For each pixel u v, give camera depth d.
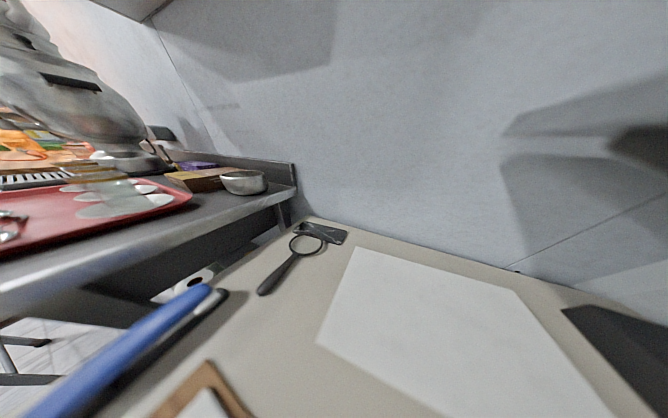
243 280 0.248
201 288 0.187
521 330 0.188
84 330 0.620
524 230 0.252
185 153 0.600
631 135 0.093
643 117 0.068
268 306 0.211
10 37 0.283
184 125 0.512
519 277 0.278
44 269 0.142
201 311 0.195
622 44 0.129
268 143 0.389
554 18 0.135
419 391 0.137
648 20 0.119
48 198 0.286
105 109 0.369
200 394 0.130
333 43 0.211
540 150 0.188
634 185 0.173
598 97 0.090
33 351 0.555
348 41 0.203
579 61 0.142
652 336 0.163
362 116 0.253
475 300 0.222
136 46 0.382
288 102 0.295
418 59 0.186
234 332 0.181
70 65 0.327
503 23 0.147
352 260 0.289
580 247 0.233
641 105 0.070
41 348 0.564
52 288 0.143
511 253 0.287
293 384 0.144
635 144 0.094
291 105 0.296
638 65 0.132
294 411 0.130
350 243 0.352
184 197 0.296
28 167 0.464
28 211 0.237
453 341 0.174
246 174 0.394
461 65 0.174
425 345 0.169
